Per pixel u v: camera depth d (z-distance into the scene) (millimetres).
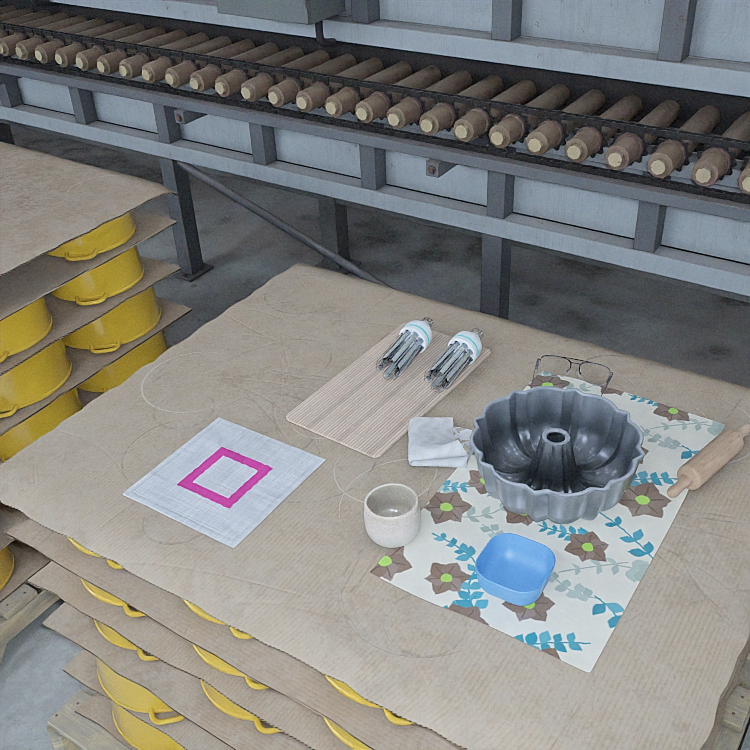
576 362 1736
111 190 2140
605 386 1668
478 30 2549
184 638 1385
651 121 2192
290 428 1606
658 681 1146
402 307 1933
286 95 2553
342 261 3226
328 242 3638
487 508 1416
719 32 2202
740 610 1242
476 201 2837
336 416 1621
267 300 1983
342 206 3569
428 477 1483
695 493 1425
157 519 1429
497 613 1245
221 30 3067
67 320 2118
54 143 5077
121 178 2199
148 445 1583
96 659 1715
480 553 1275
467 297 3479
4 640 2119
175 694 1579
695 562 1307
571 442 1398
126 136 3508
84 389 2347
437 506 1425
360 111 2407
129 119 3548
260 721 1527
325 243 3650
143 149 3491
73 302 2188
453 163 2473
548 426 1530
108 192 2131
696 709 1118
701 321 3268
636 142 2105
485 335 1829
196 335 1876
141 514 1440
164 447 1577
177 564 1352
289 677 1316
